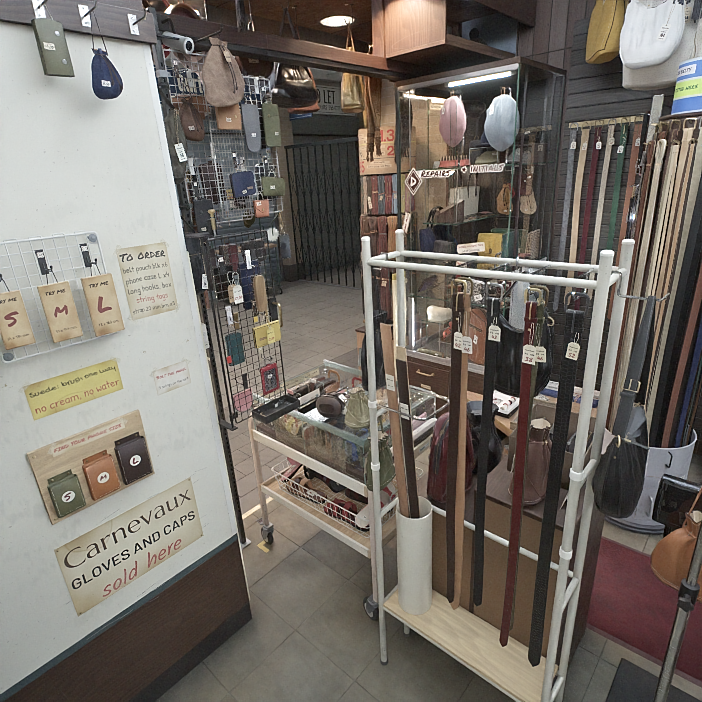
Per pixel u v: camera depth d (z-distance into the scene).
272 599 2.134
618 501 0.978
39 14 1.075
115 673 1.592
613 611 1.976
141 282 1.391
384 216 3.541
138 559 1.565
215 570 1.833
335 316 6.276
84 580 1.441
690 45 2.030
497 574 1.557
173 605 1.716
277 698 1.729
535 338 1.107
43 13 1.081
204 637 1.860
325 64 2.374
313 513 2.110
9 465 1.231
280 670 1.826
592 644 1.853
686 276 1.950
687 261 1.929
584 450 1.021
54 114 1.152
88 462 1.368
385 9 2.586
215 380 2.129
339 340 5.371
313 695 1.731
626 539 2.349
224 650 1.917
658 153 1.910
